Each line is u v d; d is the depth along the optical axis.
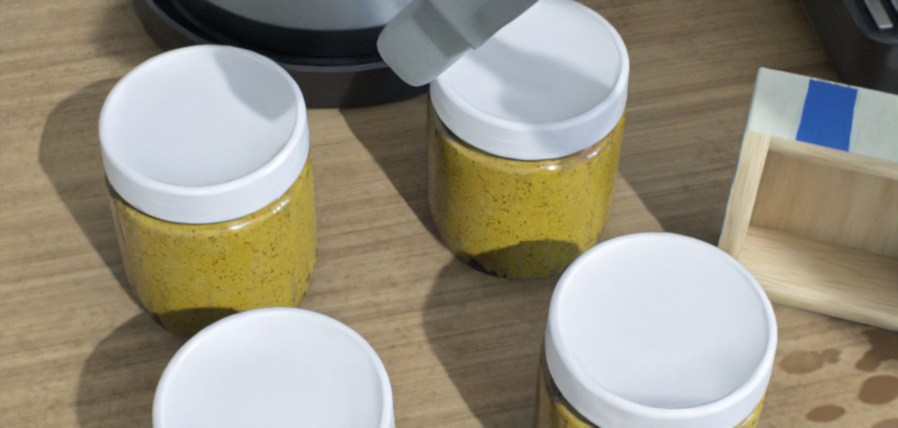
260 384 0.443
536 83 0.523
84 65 0.640
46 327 0.555
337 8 0.600
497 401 0.538
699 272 0.473
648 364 0.451
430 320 0.560
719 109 0.631
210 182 0.492
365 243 0.582
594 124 0.517
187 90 0.518
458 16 0.357
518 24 0.542
